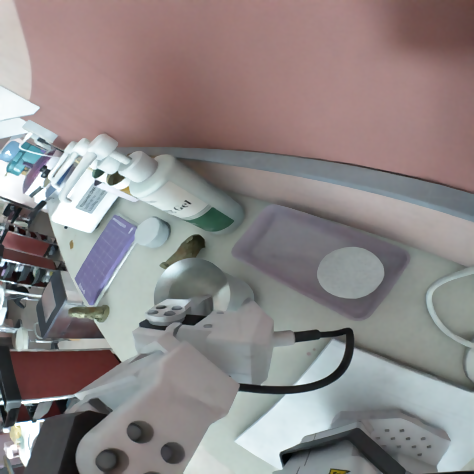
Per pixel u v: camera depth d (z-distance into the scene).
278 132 0.131
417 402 0.096
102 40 0.079
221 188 0.302
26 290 2.145
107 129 0.285
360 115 0.081
